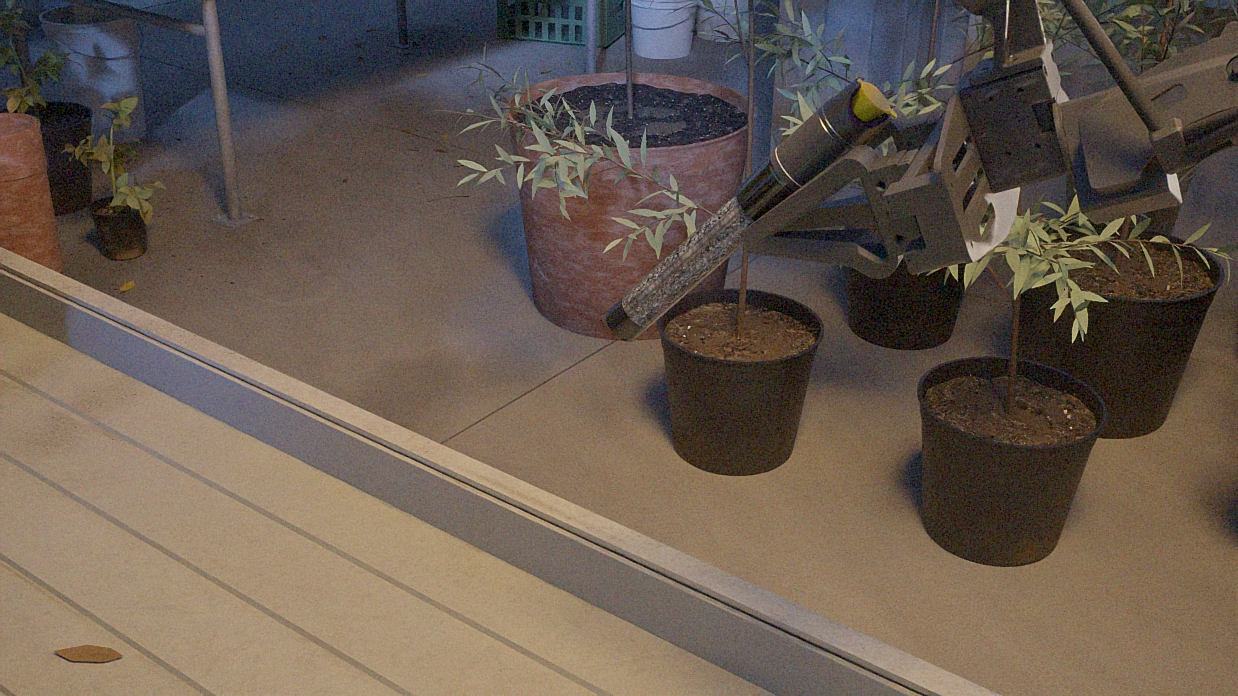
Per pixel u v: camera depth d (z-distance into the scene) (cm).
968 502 204.0
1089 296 159.0
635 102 283.3
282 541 84.2
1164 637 194.2
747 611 72.1
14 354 105.3
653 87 293.8
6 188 262.3
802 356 220.2
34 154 264.0
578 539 77.9
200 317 280.7
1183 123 50.9
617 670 74.1
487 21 498.1
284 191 344.4
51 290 106.0
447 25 492.3
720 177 262.1
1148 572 207.8
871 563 208.9
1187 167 50.3
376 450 86.6
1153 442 241.6
